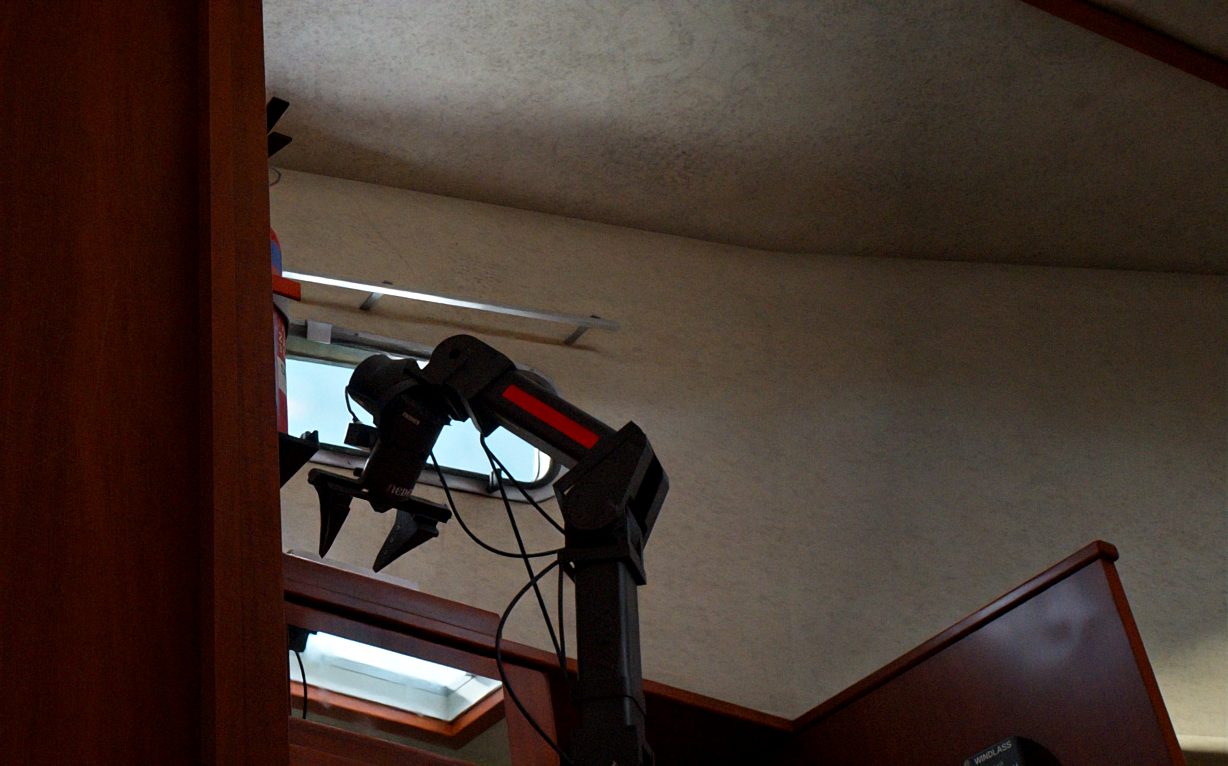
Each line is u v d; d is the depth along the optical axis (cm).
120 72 154.0
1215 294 267.4
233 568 126.2
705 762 240.0
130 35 157.3
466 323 255.0
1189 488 252.8
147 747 117.7
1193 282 268.3
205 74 156.2
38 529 124.0
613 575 178.8
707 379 257.7
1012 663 206.2
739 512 248.9
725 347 260.7
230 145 151.2
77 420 130.8
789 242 268.0
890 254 268.9
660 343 259.1
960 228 264.1
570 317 251.1
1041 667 202.6
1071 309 265.9
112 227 143.2
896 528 249.3
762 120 250.0
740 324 262.9
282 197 259.2
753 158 255.5
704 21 237.3
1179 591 245.7
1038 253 267.2
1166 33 235.2
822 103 247.1
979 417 257.4
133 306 139.3
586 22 238.4
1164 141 249.4
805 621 242.8
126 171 147.4
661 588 241.7
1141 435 256.5
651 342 258.9
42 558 122.8
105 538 125.8
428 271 257.8
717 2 234.9
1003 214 261.5
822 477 252.7
